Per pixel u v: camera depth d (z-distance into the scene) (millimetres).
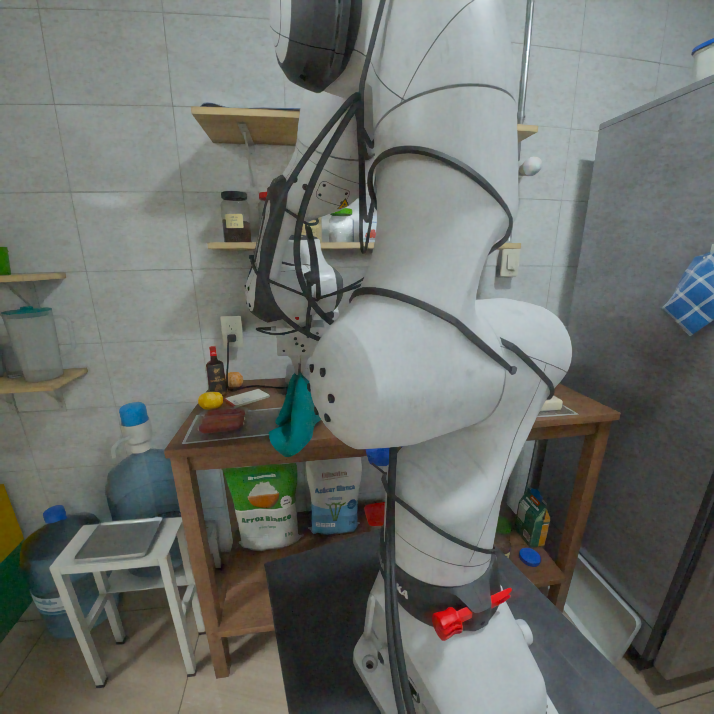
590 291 1212
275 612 412
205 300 1205
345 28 252
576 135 1230
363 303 235
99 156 1034
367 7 250
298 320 735
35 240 1071
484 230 223
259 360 1295
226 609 1077
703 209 840
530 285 1373
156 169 1068
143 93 1006
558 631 384
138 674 1097
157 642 1198
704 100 815
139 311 1182
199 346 1247
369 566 477
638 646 1062
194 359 1257
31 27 917
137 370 1237
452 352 219
